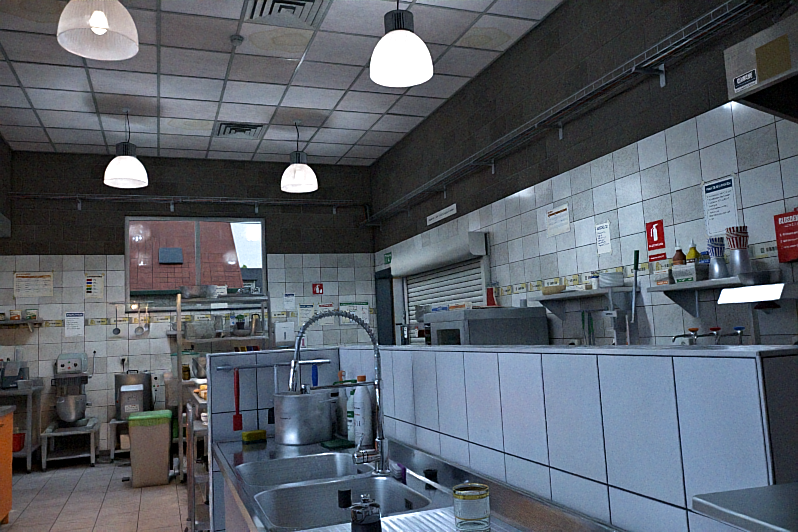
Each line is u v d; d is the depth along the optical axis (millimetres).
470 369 1784
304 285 9014
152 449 6088
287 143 8256
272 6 4825
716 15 3650
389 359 2408
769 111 2692
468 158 6094
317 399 2675
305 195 9180
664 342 4041
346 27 5224
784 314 3265
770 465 911
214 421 2849
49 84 6039
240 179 8884
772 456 916
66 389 7587
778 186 3289
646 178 4174
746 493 686
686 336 3875
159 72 5886
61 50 5368
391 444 2350
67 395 7530
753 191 3427
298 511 1893
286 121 7417
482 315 4935
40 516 5169
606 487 1246
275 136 7952
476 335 4898
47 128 7230
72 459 7773
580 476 1326
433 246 6852
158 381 7775
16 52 5363
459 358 1848
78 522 4931
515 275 5714
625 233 4366
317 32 5284
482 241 6128
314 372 2956
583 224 4795
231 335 8590
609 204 4517
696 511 676
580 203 4826
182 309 8507
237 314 8649
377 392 2045
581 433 1318
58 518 5079
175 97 6520
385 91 6653
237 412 2818
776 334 3310
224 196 8780
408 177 8145
